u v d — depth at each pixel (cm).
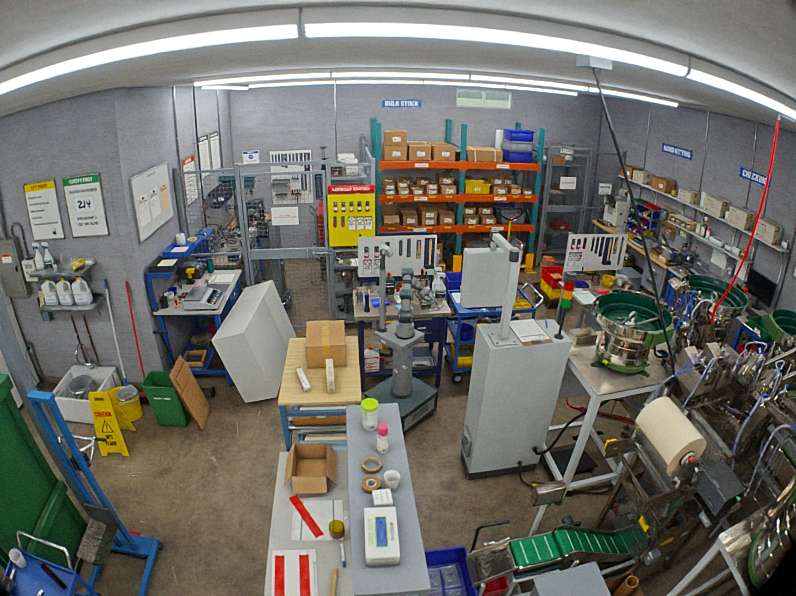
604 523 266.0
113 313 378.4
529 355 276.5
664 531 187.0
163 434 357.6
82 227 342.2
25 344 382.8
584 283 456.0
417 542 148.6
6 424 181.8
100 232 346.1
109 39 92.4
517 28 102.1
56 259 350.9
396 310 403.7
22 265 343.9
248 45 162.7
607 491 287.5
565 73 283.8
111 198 336.3
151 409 388.1
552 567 207.1
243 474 323.7
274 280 563.8
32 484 192.5
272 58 230.4
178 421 366.6
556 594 173.5
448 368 468.0
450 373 459.4
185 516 276.5
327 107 698.7
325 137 718.0
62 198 329.8
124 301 374.7
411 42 172.4
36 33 64.9
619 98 669.5
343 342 257.4
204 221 566.0
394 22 99.8
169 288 425.9
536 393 290.6
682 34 80.2
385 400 373.9
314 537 184.7
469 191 668.5
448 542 267.6
